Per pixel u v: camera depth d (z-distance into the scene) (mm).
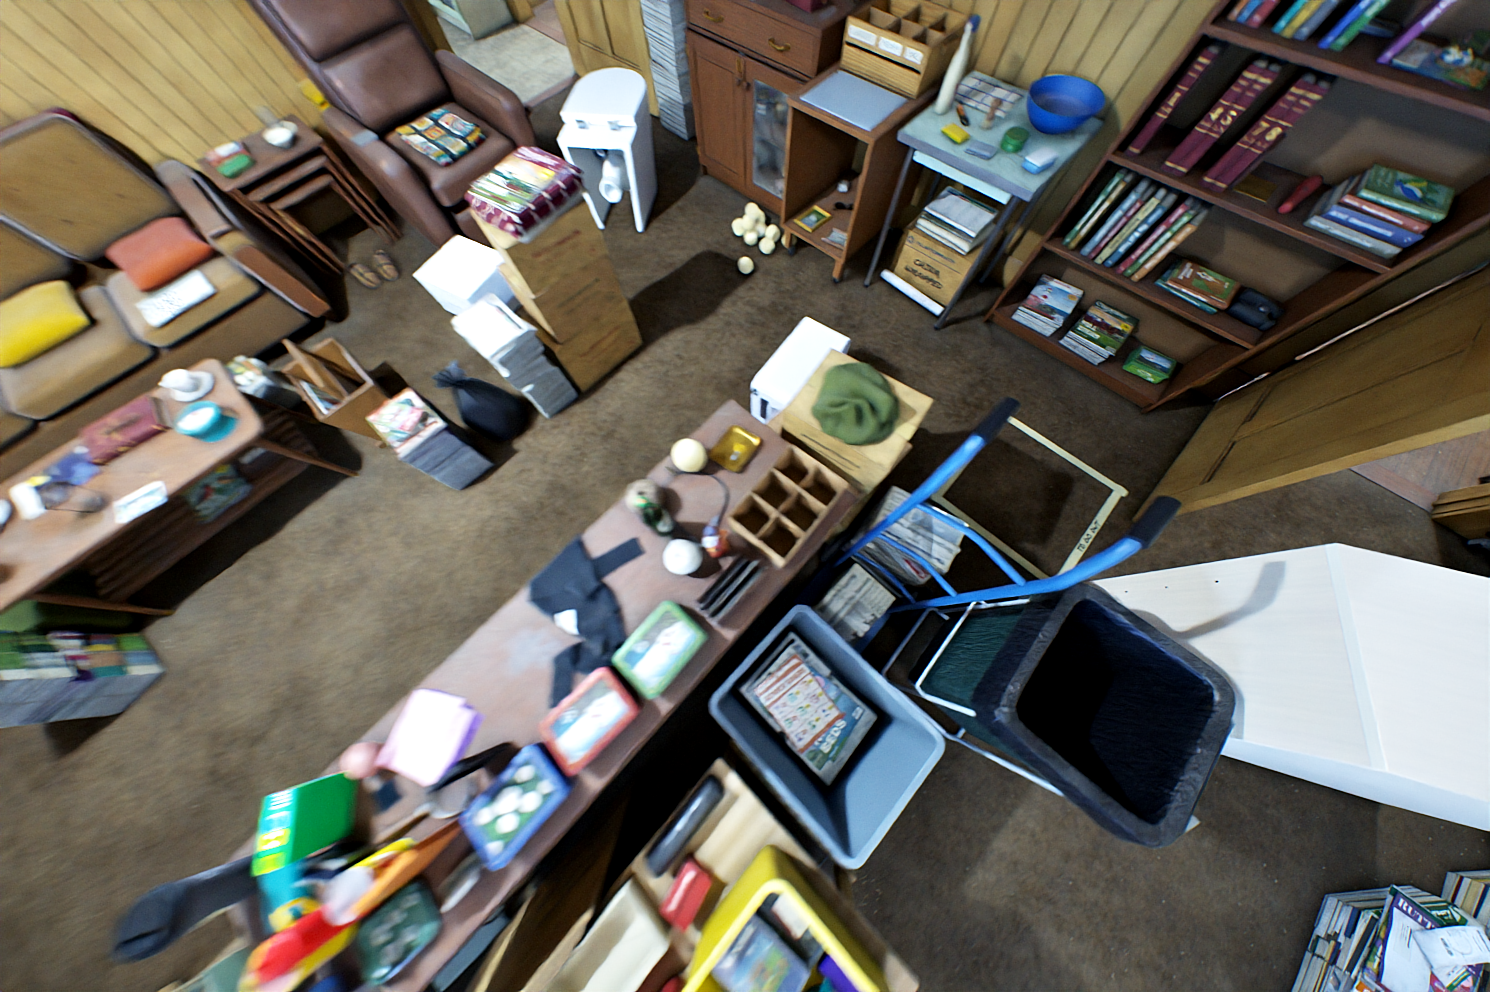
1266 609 825
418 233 2548
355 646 1665
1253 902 1273
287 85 2140
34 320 1688
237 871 723
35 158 1677
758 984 805
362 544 1822
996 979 1235
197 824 1465
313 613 1720
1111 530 1706
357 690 1604
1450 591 711
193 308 1839
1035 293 1953
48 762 1557
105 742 1574
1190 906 1276
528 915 1194
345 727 1558
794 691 1367
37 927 1377
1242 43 1069
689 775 1456
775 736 1455
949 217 1886
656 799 1434
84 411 1812
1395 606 706
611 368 2104
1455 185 1144
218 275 1888
